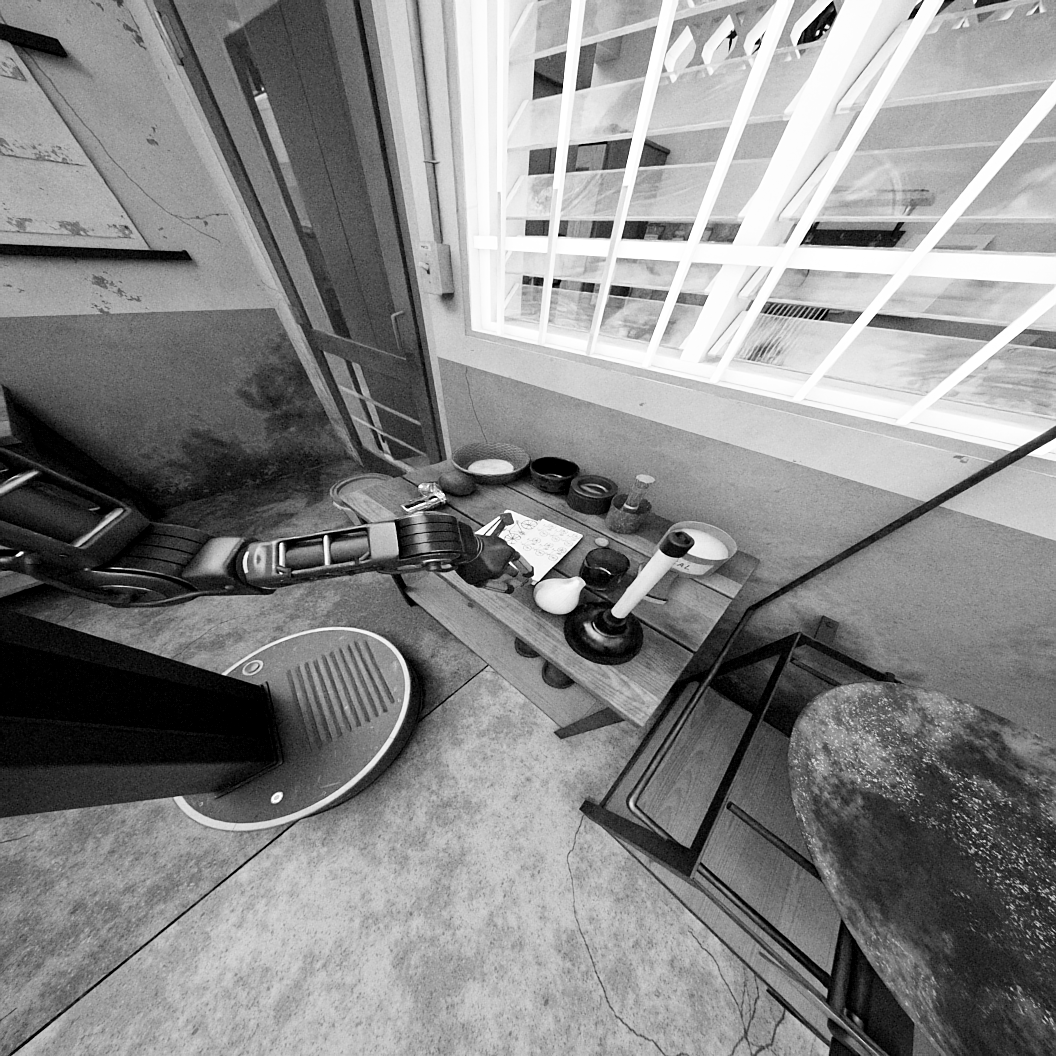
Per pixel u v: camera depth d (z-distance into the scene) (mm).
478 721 1035
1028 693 552
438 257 724
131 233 1128
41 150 944
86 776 417
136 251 1155
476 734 1007
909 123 1400
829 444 514
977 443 420
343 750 779
